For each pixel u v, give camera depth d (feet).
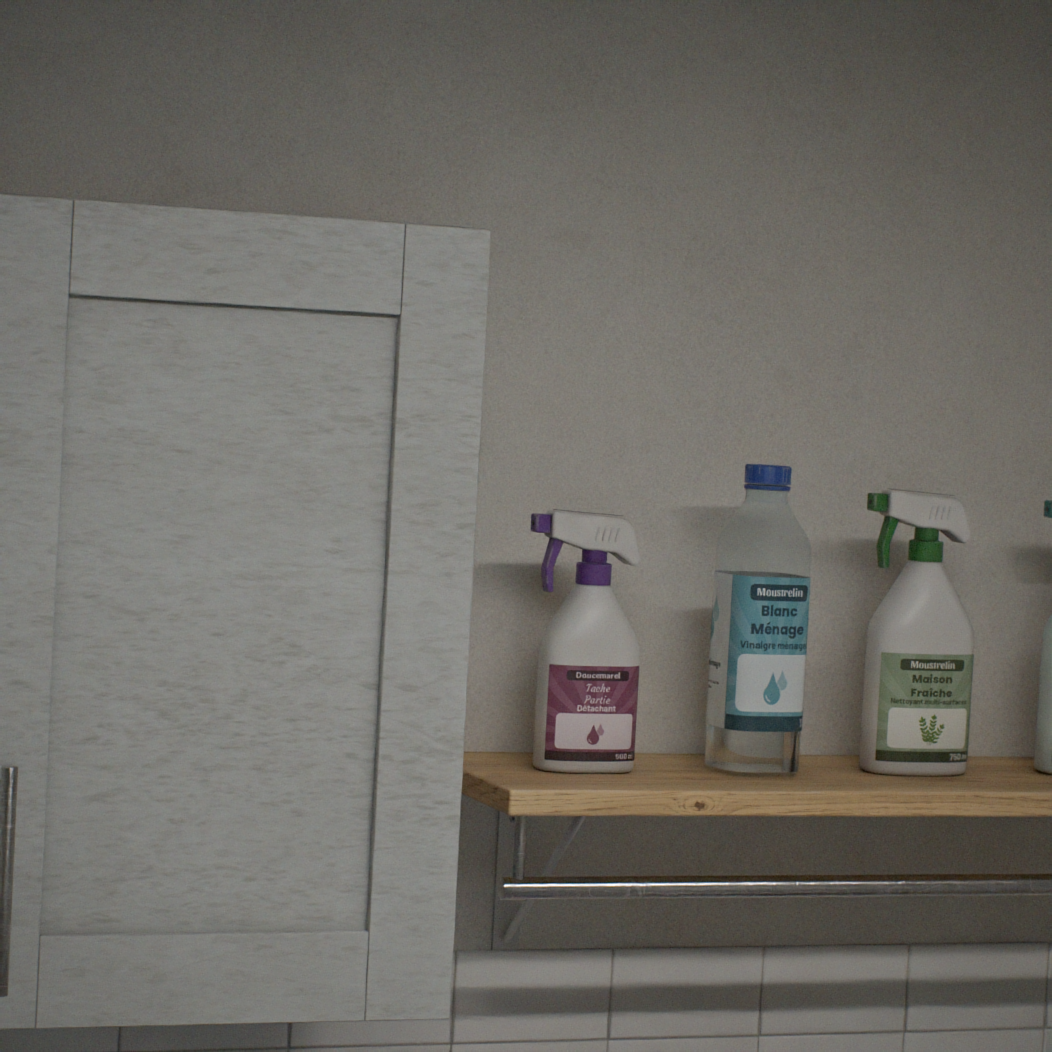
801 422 9.046
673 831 8.987
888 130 9.083
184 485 7.327
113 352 7.245
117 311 7.242
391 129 8.547
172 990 7.371
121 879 7.336
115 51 8.261
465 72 8.611
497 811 8.790
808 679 9.109
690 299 8.896
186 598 7.346
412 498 7.502
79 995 7.292
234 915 7.440
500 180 8.669
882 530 8.730
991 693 9.328
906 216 9.122
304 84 8.451
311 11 8.444
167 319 7.286
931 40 9.113
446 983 7.616
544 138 8.707
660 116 8.826
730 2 8.879
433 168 8.597
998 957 9.371
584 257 8.773
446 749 7.575
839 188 9.040
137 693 7.320
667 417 8.895
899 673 8.678
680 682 8.964
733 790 8.190
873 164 9.073
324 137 8.481
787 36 8.949
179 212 7.253
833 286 9.054
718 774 8.519
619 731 8.393
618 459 8.850
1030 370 9.303
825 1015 9.176
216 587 7.371
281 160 8.442
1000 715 9.344
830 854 9.172
